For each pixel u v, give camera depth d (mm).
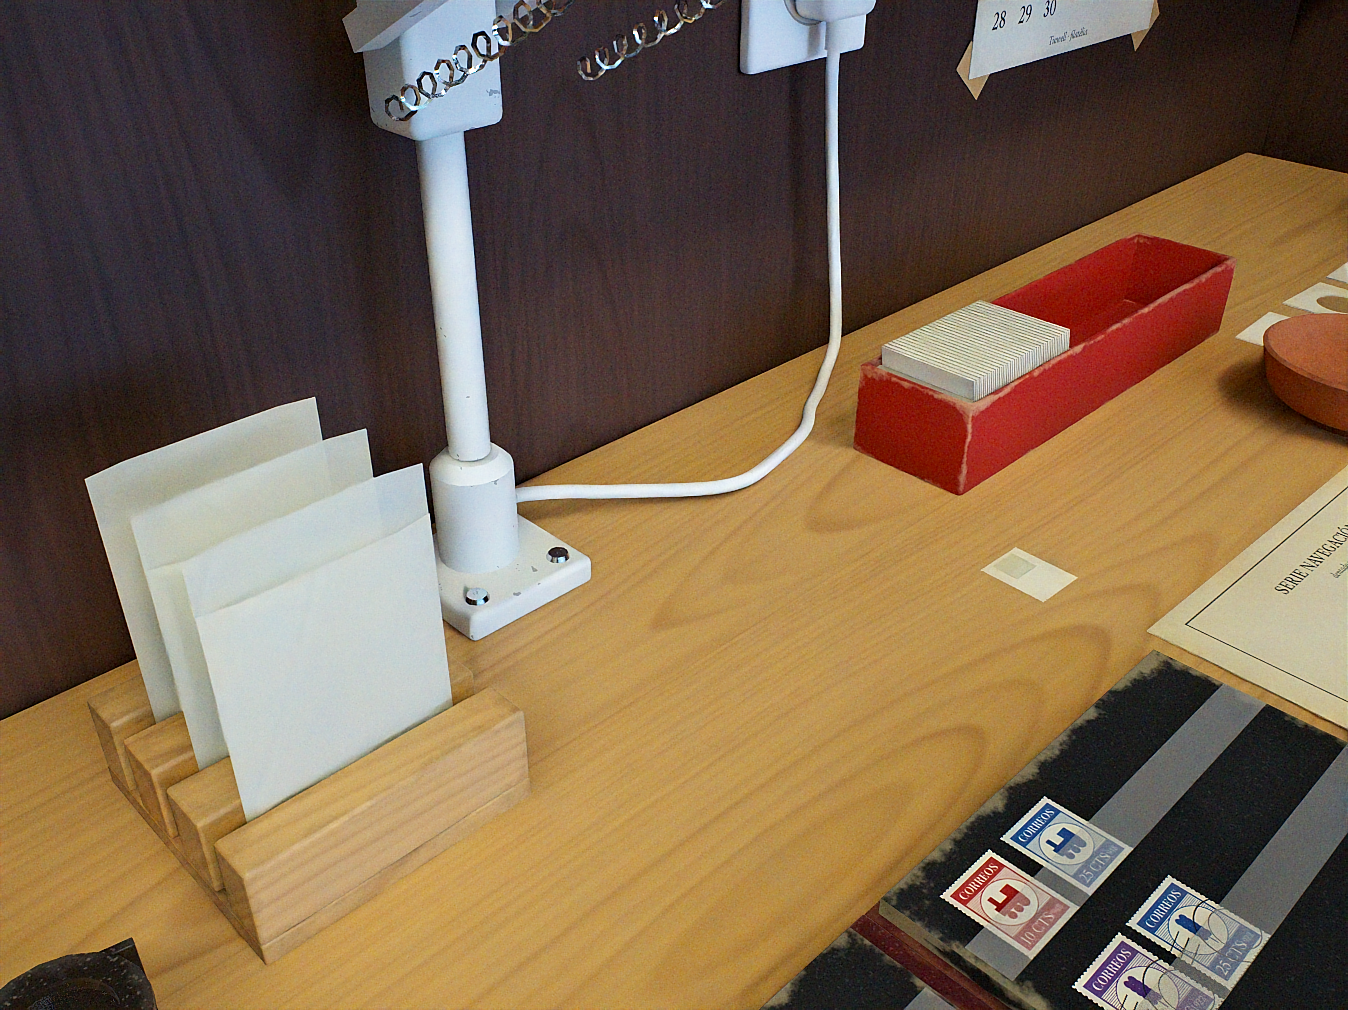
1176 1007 321
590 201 531
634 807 392
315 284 451
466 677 392
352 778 353
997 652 459
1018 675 448
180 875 368
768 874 370
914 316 725
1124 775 393
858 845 379
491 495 465
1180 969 331
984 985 332
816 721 427
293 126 422
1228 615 477
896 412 561
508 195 498
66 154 374
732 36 553
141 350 414
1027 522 536
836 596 489
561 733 421
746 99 575
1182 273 706
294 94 418
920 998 323
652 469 573
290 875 333
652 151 545
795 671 450
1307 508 544
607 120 520
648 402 609
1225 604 483
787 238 637
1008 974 329
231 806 344
